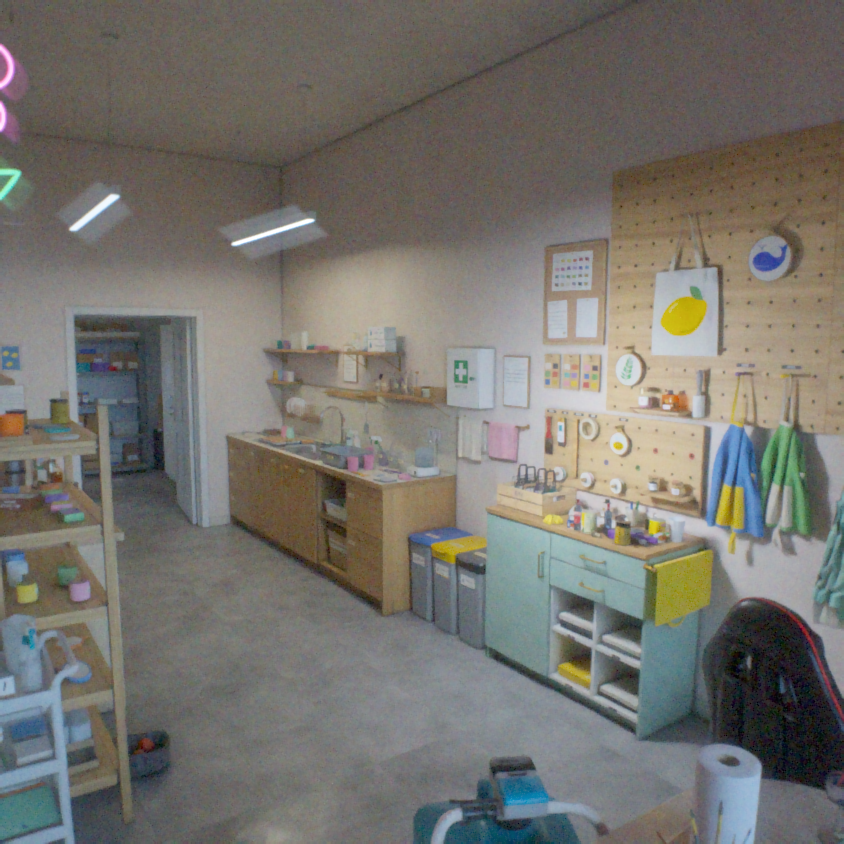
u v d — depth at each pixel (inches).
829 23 107.22
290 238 272.22
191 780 114.12
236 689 145.31
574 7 140.01
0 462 125.14
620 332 144.02
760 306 119.04
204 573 218.33
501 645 155.96
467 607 167.62
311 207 256.26
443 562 174.11
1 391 227.80
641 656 125.33
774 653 71.76
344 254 238.36
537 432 167.82
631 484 144.09
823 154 108.48
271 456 239.59
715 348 125.52
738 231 121.38
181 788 111.92
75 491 118.37
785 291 115.26
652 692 127.58
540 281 163.87
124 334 370.85
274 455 237.43
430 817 72.91
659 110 134.36
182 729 129.56
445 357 195.64
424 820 73.28
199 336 263.53
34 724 88.28
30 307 230.47
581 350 154.94
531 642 147.87
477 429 181.22
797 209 112.60
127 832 101.01
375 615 186.21
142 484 351.95
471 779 115.49
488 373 177.90
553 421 161.21
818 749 67.24
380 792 111.92
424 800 109.96
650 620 124.86
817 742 67.26
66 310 236.43
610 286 145.36
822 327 110.67
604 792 111.78
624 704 130.96
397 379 216.19
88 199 237.27
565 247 155.88
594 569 132.37
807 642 68.65
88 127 220.36
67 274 235.96
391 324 217.07
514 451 172.01
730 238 122.71
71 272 236.61
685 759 120.59
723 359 125.44
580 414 154.34
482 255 180.15
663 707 130.15
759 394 120.23
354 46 160.55
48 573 111.83
